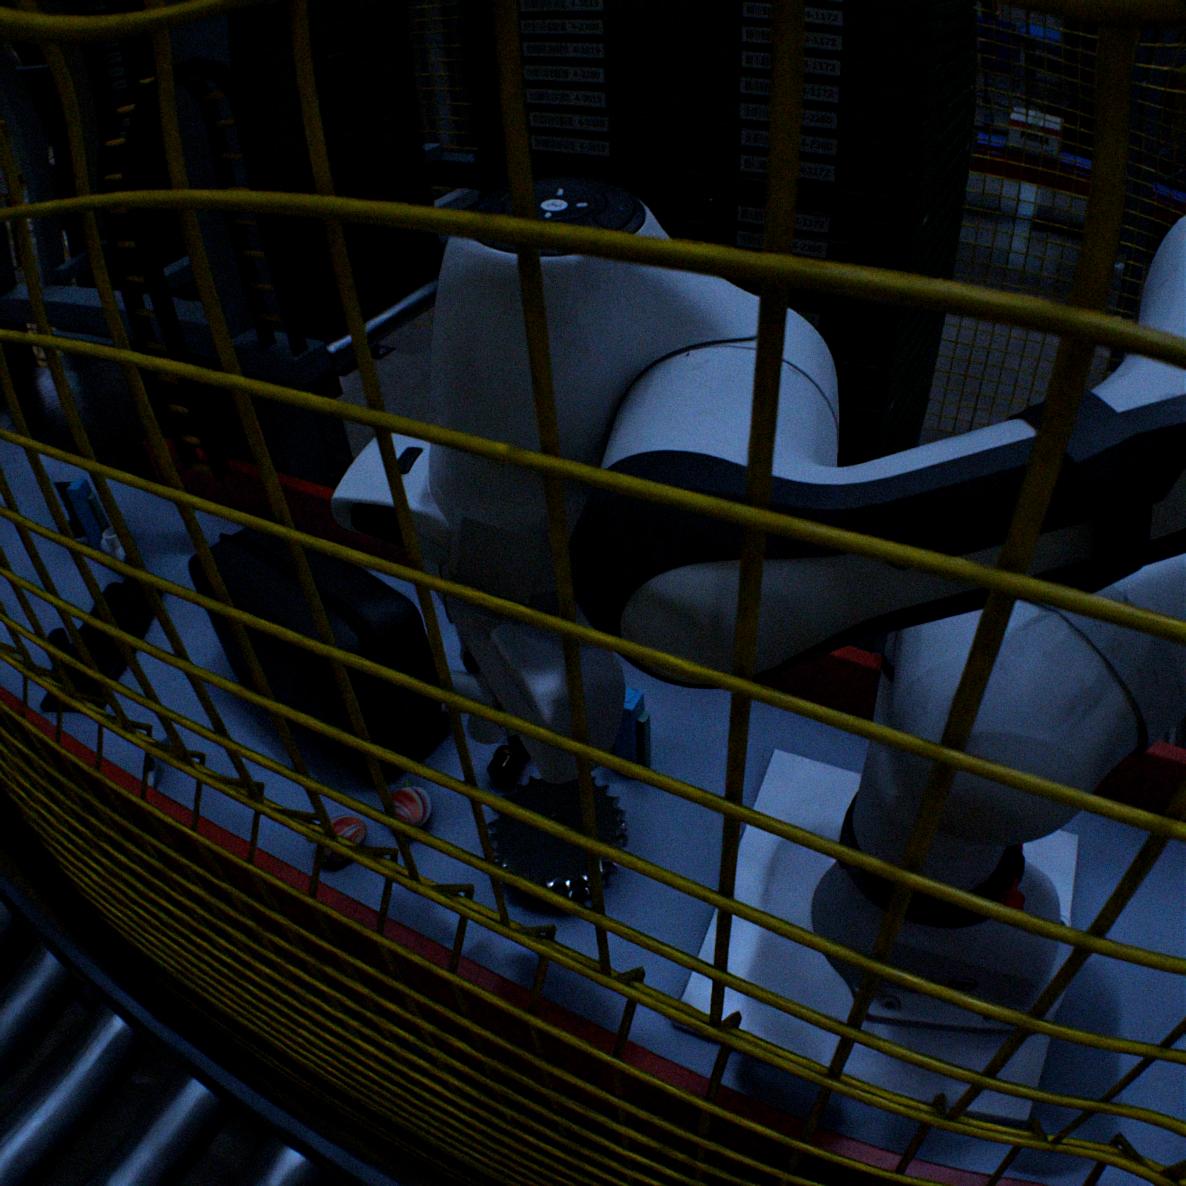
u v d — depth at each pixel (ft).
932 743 0.632
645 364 1.172
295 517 3.969
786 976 2.388
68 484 3.892
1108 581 0.936
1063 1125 2.011
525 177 0.523
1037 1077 2.105
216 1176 4.496
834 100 3.085
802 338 1.196
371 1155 4.284
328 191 0.598
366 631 2.685
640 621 0.991
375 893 2.683
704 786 2.927
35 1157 2.551
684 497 0.594
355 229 5.423
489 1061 1.729
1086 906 2.530
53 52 0.624
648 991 1.331
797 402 1.095
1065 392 0.447
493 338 1.087
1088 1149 0.930
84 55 4.327
